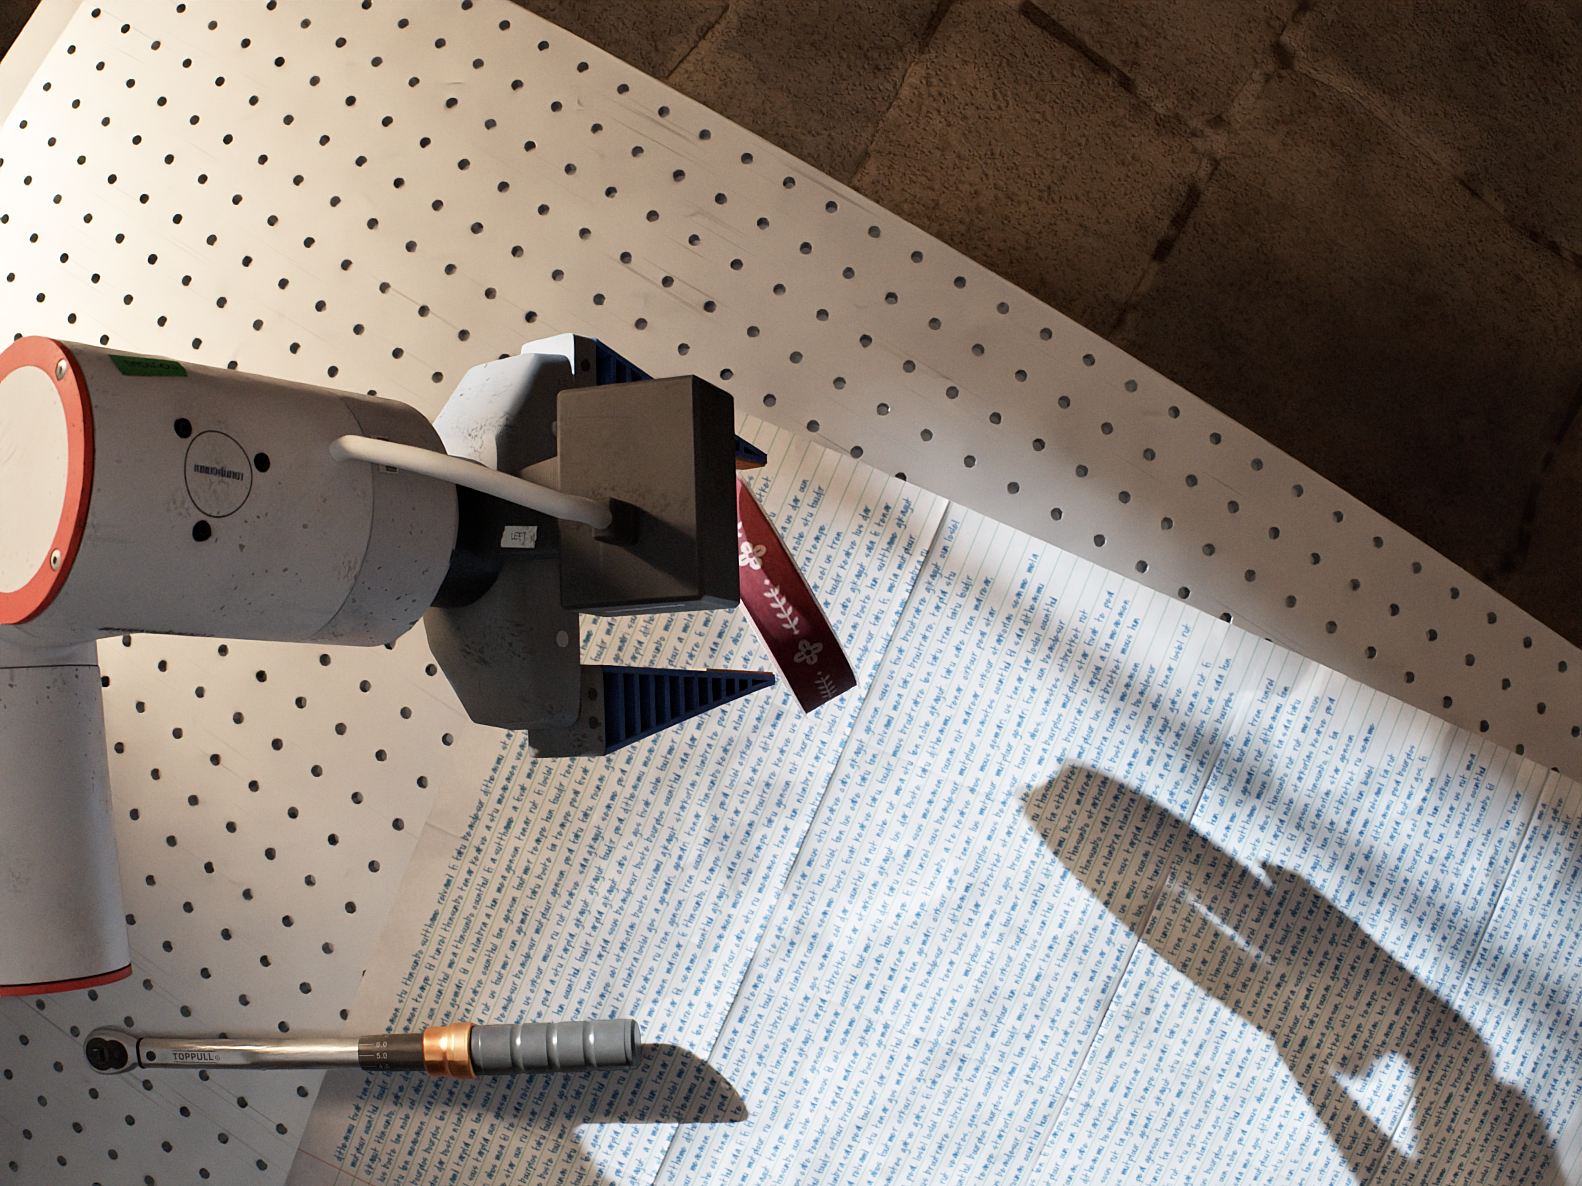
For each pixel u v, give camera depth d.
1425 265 1.788
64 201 0.883
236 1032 0.860
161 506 0.441
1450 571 0.873
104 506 0.426
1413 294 1.786
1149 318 1.785
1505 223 1.792
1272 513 0.875
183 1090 0.858
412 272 0.880
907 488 0.875
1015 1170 0.857
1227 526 0.874
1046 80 1.796
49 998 0.860
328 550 0.492
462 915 0.863
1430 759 0.868
